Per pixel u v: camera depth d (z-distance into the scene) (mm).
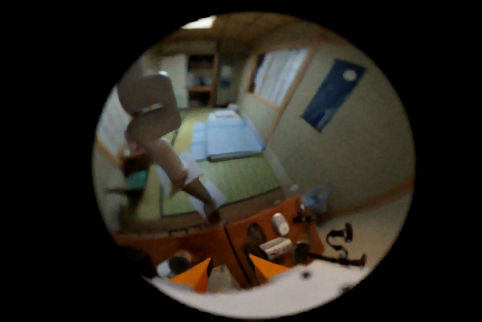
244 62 1503
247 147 1517
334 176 589
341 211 505
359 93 232
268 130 1368
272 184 1316
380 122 183
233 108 2351
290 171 1099
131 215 358
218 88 2337
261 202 1091
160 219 554
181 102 1868
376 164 265
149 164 836
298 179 991
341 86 321
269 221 320
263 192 1193
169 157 230
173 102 141
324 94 478
